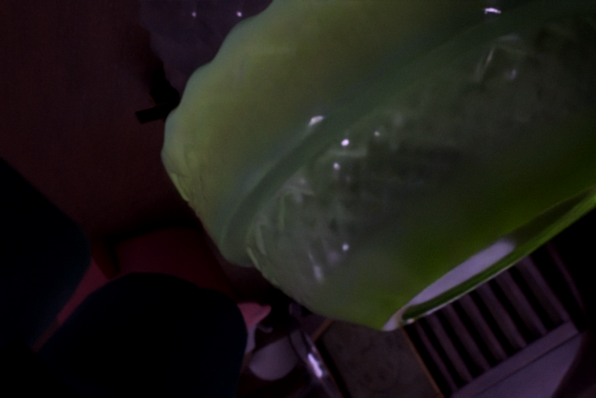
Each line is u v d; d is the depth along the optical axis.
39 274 0.052
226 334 0.101
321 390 1.453
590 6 0.174
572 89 0.161
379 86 0.152
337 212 0.160
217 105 0.166
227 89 0.163
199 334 0.097
